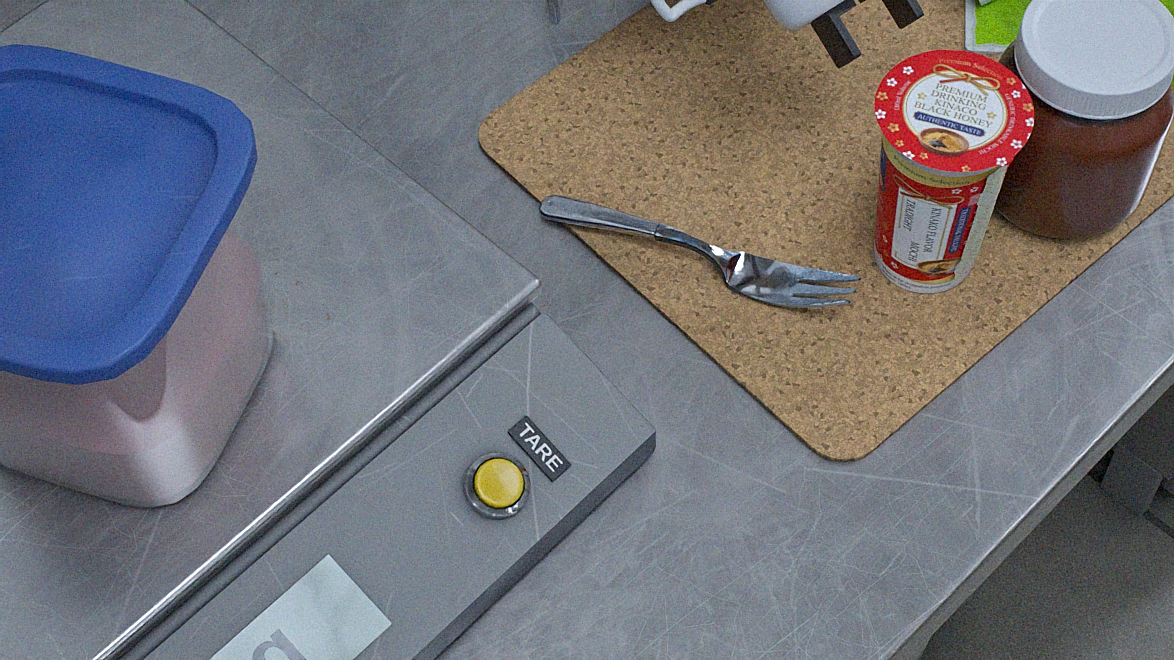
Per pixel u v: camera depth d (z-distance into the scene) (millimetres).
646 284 901
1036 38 835
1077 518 1830
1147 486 1782
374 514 791
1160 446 1723
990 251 906
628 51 983
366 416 794
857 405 860
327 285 832
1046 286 894
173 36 916
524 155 946
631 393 871
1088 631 1765
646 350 884
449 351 811
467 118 965
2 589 754
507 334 832
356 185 862
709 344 881
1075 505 1838
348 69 986
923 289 889
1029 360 876
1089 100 820
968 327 882
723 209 924
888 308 889
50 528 768
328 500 788
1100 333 883
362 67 987
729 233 916
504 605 814
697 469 848
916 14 828
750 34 987
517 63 985
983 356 875
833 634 802
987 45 976
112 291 676
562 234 923
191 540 763
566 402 827
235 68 904
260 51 995
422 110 969
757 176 935
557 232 924
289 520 784
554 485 813
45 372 652
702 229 918
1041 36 836
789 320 887
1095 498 1842
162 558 759
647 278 903
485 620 810
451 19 1004
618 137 951
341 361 809
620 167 940
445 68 985
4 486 780
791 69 973
